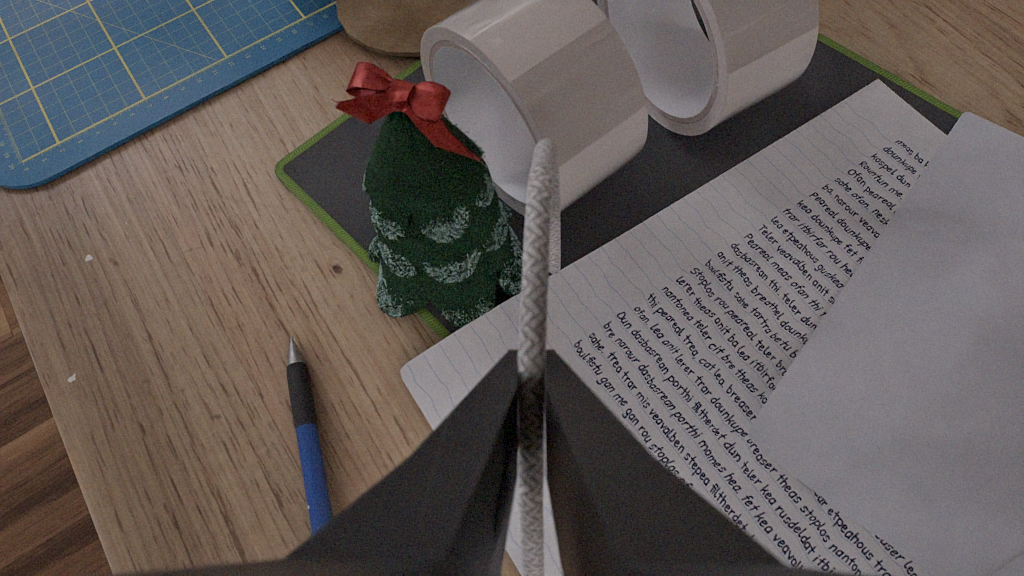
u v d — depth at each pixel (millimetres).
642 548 72
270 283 334
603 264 321
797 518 264
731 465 274
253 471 292
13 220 363
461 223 264
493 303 309
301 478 290
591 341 303
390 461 290
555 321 308
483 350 303
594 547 81
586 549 86
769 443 273
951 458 269
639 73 358
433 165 246
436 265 281
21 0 440
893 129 345
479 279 298
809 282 309
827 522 263
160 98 391
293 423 301
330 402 304
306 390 298
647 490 82
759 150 345
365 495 82
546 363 118
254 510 285
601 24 268
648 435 283
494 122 343
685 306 308
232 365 316
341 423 299
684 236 325
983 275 304
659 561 70
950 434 273
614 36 269
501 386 109
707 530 75
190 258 344
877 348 292
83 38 419
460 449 91
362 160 360
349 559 71
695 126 328
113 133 382
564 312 310
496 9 272
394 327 319
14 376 1149
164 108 388
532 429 119
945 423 275
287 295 331
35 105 396
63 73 406
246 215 354
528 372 114
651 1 354
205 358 318
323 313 325
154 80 398
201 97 389
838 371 288
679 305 309
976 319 294
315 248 342
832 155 340
